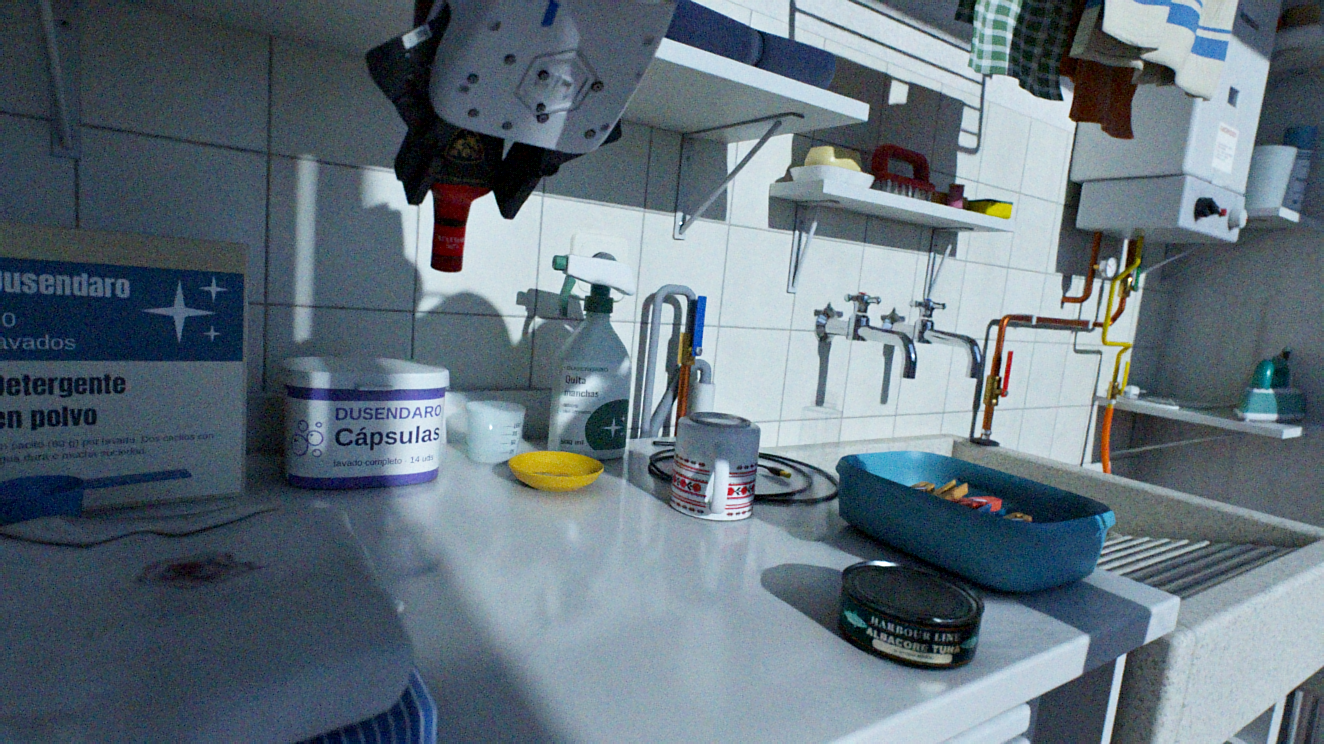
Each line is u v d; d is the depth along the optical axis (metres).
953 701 0.391
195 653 0.252
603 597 0.469
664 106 0.823
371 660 0.252
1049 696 0.633
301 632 0.261
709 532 0.610
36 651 0.258
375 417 0.635
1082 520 0.534
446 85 0.327
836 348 1.208
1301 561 0.807
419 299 0.808
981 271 1.405
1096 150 1.473
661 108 0.834
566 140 0.381
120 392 0.533
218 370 0.569
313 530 0.394
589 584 0.486
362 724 0.265
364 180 0.756
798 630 0.448
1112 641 0.499
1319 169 1.654
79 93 0.615
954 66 1.260
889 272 1.252
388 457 0.647
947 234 1.326
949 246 1.277
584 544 0.557
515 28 0.311
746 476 0.644
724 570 0.531
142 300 0.532
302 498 0.602
